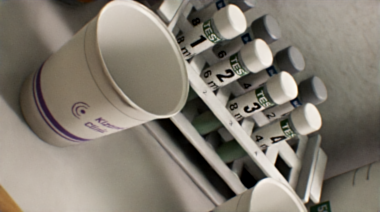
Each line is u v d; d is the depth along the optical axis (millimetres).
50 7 485
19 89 434
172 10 473
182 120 507
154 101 436
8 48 440
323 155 563
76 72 391
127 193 473
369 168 543
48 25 476
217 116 489
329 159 614
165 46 437
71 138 425
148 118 400
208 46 475
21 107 428
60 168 435
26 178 412
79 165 449
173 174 518
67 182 435
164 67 440
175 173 521
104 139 476
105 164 467
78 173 445
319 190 535
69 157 445
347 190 541
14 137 417
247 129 508
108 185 462
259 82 520
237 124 500
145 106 438
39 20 471
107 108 391
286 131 497
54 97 406
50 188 423
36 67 453
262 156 510
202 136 558
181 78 431
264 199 480
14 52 443
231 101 502
